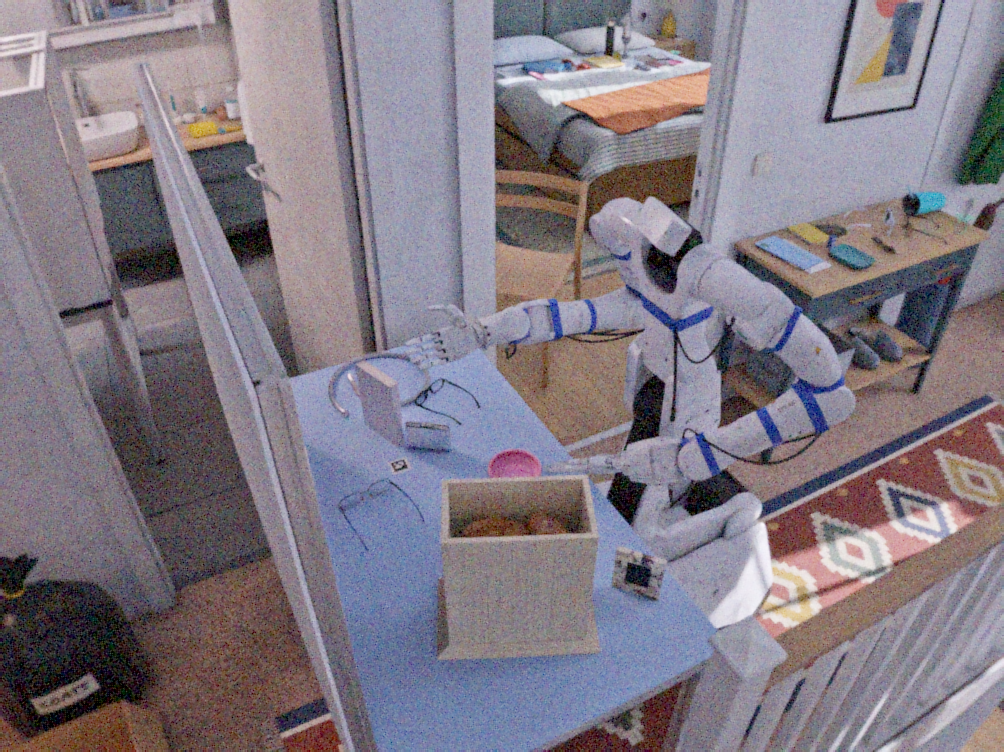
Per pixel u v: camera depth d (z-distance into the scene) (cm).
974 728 288.6
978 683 216.8
